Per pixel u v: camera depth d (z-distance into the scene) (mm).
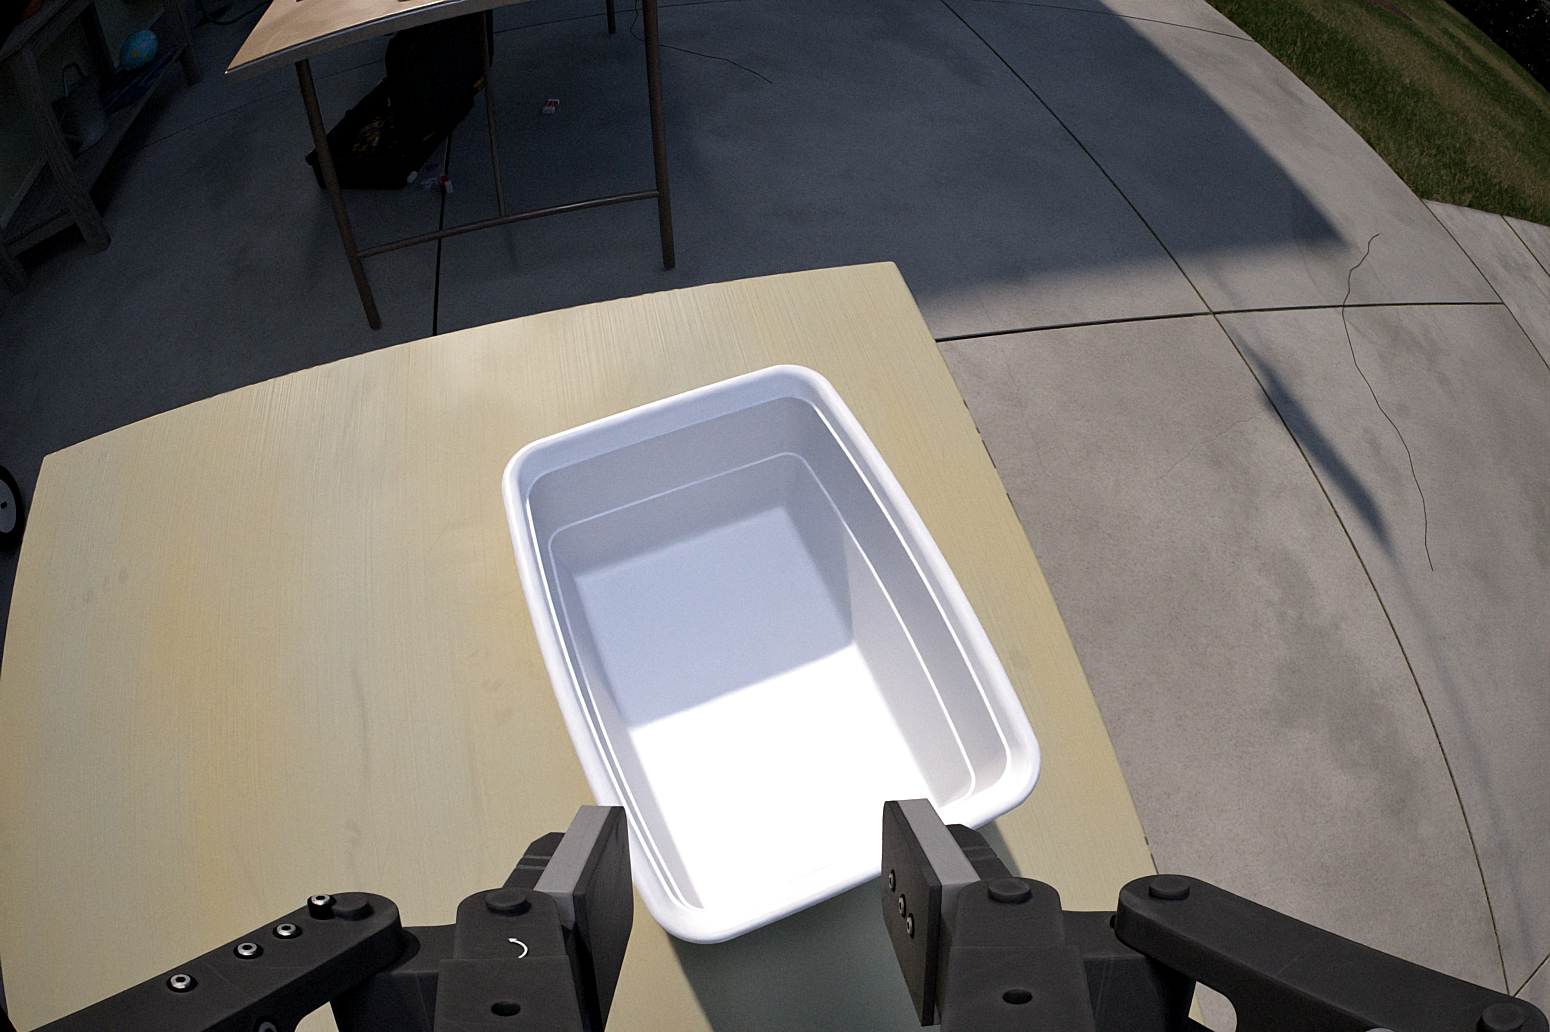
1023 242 1820
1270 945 65
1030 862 396
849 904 382
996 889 86
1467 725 1233
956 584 359
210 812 367
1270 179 2176
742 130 1989
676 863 366
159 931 322
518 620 449
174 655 413
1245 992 62
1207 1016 974
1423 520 1497
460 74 1744
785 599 465
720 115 2027
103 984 293
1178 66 2562
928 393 553
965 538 496
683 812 400
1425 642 1331
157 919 326
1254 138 2322
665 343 561
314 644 429
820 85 2148
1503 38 5654
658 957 361
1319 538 1444
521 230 1739
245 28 2567
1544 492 1604
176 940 322
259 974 59
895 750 424
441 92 1689
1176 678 1273
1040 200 1922
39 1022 261
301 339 1546
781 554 480
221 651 419
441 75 1652
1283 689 1268
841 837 398
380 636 436
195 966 57
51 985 279
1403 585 1400
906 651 406
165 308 1598
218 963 59
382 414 518
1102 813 411
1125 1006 77
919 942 98
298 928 70
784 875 386
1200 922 73
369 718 411
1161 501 1459
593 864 101
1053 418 1541
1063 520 1421
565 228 1746
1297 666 1293
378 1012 72
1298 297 1850
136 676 402
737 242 1742
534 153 1907
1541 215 2666
